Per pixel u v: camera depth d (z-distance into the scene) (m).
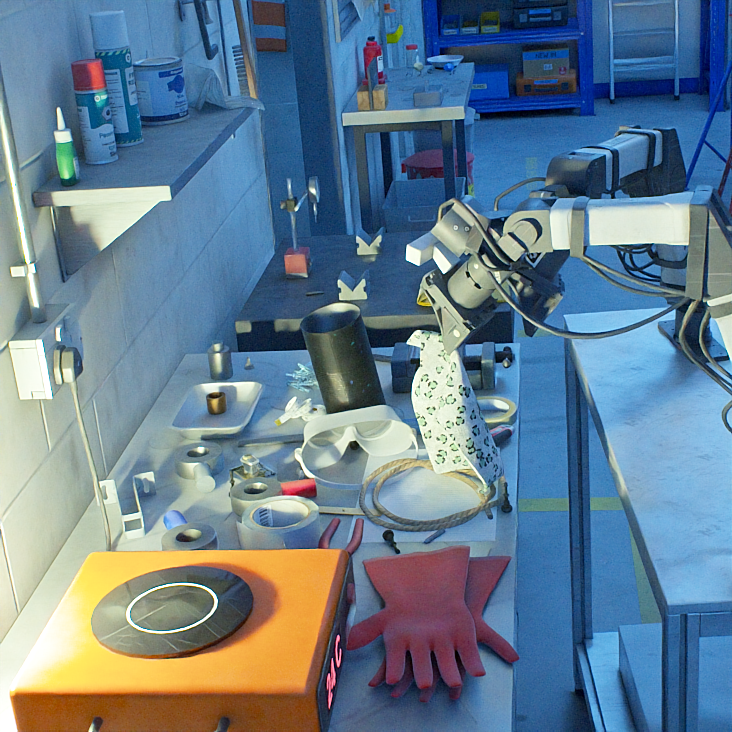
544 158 7.443
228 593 1.569
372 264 3.081
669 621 1.657
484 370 2.338
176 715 1.422
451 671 1.525
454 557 1.788
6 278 1.782
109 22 2.042
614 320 2.568
